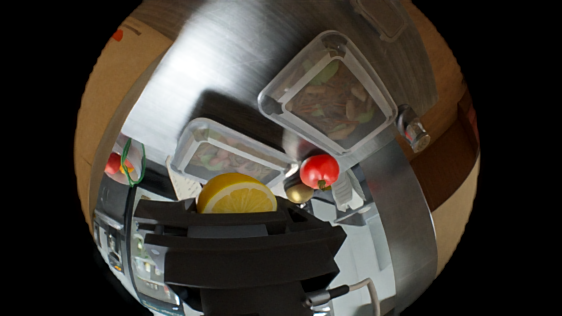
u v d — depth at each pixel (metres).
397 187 0.385
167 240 0.069
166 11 0.151
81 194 0.056
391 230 0.353
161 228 0.079
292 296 0.064
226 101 0.298
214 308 0.053
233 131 0.288
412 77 0.286
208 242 0.074
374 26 0.188
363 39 0.231
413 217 0.322
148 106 0.269
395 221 0.355
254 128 0.353
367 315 0.423
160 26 0.168
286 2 0.183
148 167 1.993
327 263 0.075
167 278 0.053
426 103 0.344
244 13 0.190
